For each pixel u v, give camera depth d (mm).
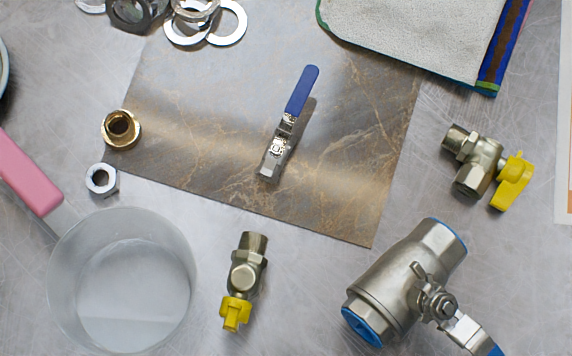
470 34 866
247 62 888
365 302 795
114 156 867
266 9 900
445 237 810
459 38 870
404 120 875
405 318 793
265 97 880
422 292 780
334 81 884
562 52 893
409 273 796
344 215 856
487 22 863
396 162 867
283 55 889
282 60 888
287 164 866
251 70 886
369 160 867
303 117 876
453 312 774
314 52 890
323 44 892
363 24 881
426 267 799
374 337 794
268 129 873
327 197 859
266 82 883
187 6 893
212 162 866
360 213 856
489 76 874
